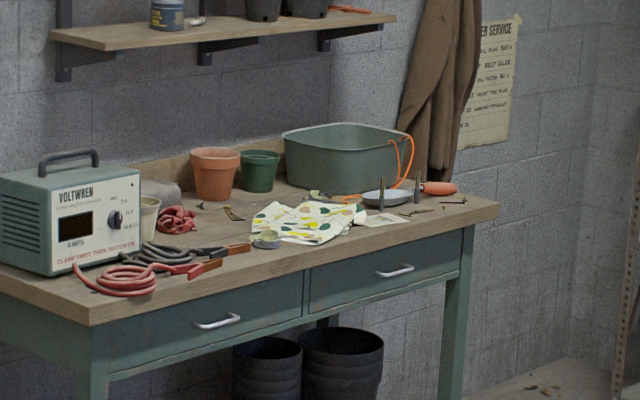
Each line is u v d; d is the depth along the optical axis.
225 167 3.615
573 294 5.272
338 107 4.146
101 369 2.970
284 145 3.834
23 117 3.367
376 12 3.931
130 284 2.916
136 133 3.622
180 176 3.704
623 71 5.002
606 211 5.129
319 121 4.100
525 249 4.991
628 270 4.619
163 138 3.690
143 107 3.621
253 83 3.881
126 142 3.605
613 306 5.168
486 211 3.761
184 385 3.931
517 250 4.957
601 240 5.159
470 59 4.311
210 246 3.217
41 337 3.054
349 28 3.947
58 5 3.357
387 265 3.584
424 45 4.229
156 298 2.982
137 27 3.451
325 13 3.764
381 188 3.636
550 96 4.905
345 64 4.130
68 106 3.453
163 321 3.073
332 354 3.837
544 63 4.840
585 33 4.978
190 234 3.371
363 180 3.784
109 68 3.518
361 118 4.228
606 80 5.050
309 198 3.651
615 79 5.027
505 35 4.644
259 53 3.874
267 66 3.907
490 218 3.781
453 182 4.615
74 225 3.009
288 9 3.736
